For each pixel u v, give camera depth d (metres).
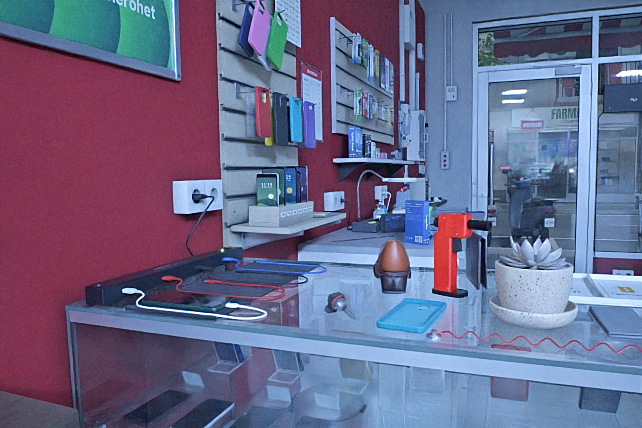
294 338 0.728
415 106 4.358
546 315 0.697
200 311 0.838
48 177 0.891
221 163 1.428
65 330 0.930
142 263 1.129
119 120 1.054
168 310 0.841
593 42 4.327
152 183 1.157
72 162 0.941
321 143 2.195
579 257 4.528
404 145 3.742
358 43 2.309
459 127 4.749
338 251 1.897
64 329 0.928
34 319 0.867
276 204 1.421
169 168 1.215
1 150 0.804
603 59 4.311
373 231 2.266
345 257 1.889
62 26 0.903
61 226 0.919
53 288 0.904
